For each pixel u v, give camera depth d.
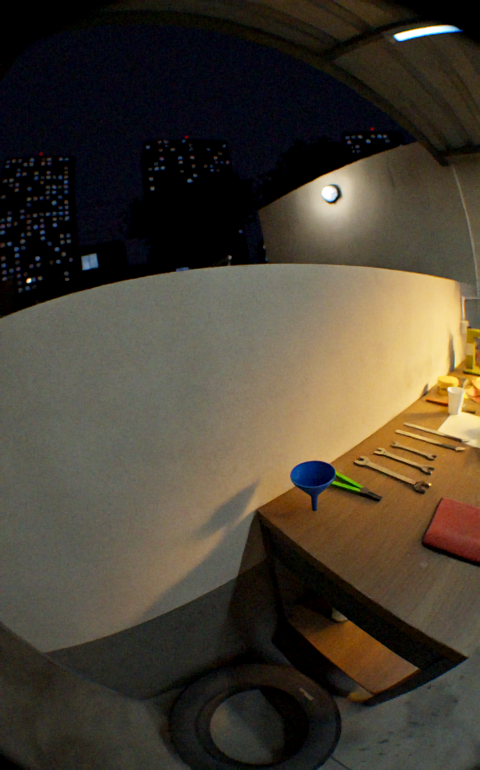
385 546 0.399
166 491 0.448
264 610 0.720
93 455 0.366
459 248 1.454
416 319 0.837
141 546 0.440
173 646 0.543
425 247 1.707
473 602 0.228
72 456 0.346
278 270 0.476
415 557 0.355
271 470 0.577
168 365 0.406
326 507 0.533
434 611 0.248
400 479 0.551
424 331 0.896
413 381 0.902
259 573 0.648
